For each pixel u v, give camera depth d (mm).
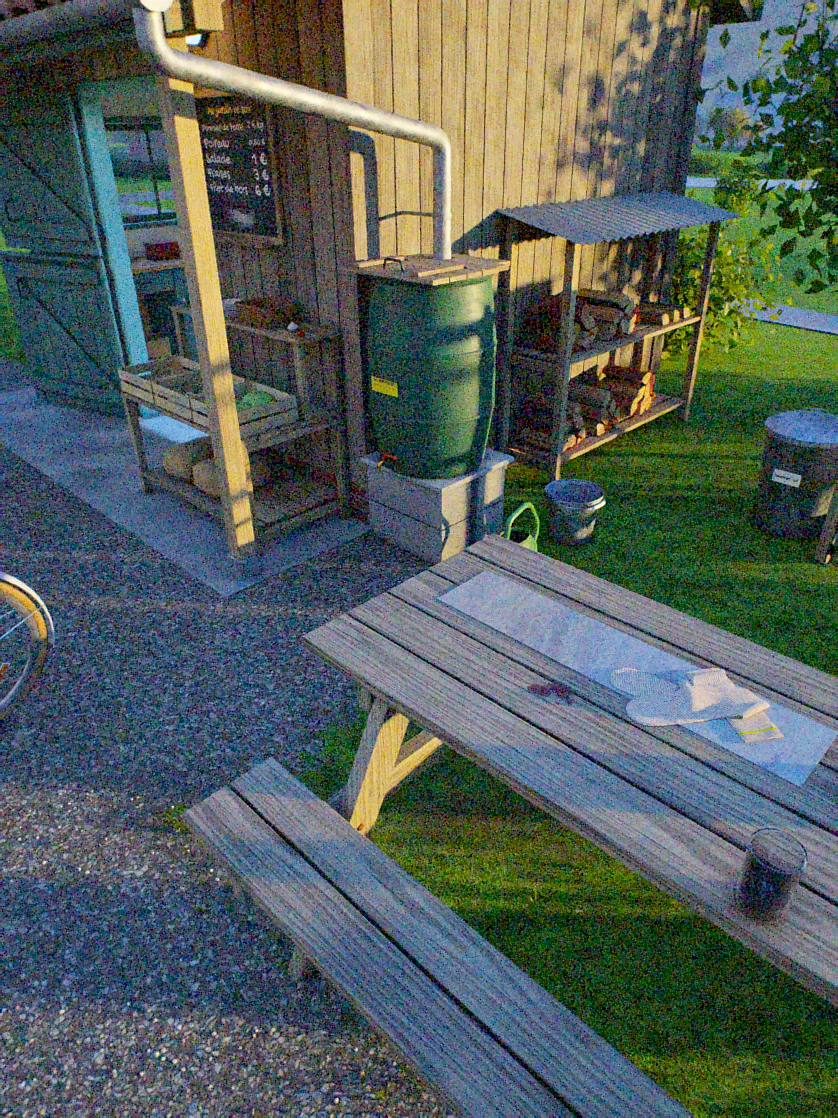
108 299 4915
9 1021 1729
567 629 1784
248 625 3120
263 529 3620
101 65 4100
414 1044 1258
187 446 4112
